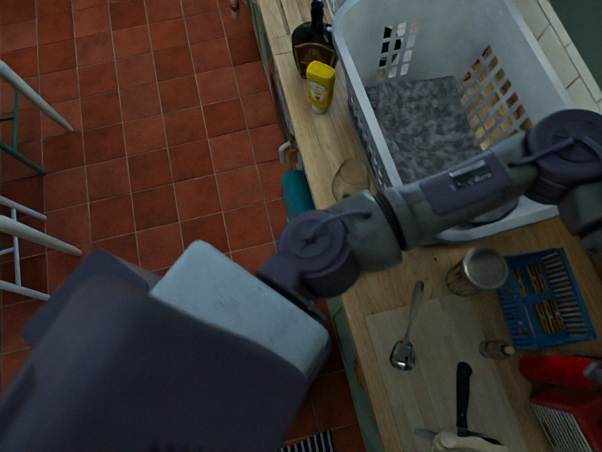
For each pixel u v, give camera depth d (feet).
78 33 7.392
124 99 6.910
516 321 2.588
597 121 1.377
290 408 0.670
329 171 3.113
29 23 7.488
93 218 6.215
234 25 7.390
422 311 2.751
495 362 2.645
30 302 5.813
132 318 0.472
